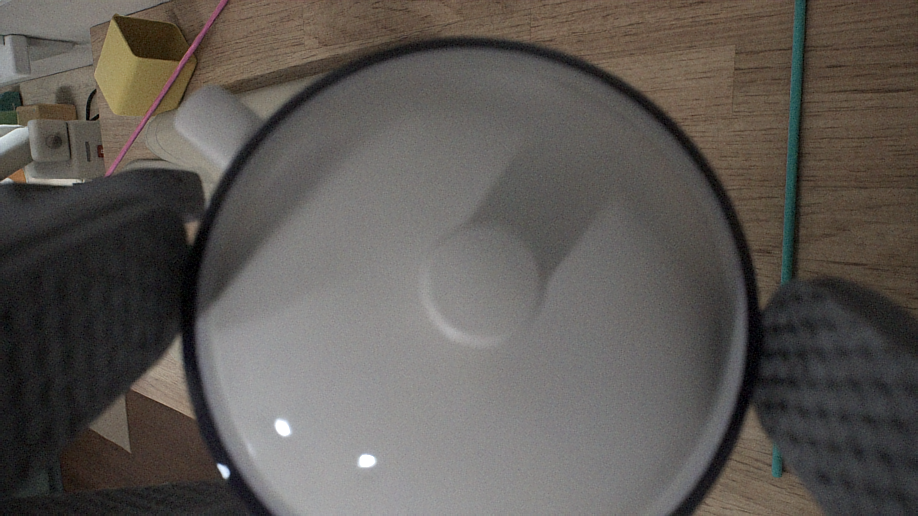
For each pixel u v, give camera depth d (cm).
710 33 39.9
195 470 295.4
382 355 8.1
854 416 7.7
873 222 35.9
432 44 10.5
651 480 9.0
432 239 8.2
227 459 9.4
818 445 8.3
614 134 9.4
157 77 75.0
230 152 11.8
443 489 8.2
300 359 8.4
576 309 8.2
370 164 8.7
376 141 8.9
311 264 8.5
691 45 40.7
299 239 8.6
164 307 9.5
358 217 8.4
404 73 10.2
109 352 8.2
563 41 46.3
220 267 9.7
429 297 7.2
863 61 35.1
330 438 8.3
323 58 62.8
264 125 10.3
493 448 8.1
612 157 9.0
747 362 9.8
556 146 8.8
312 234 8.6
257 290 8.8
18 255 6.6
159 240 9.2
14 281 6.3
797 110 37.1
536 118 9.0
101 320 7.8
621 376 8.3
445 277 7.2
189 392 9.6
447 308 7.2
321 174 8.9
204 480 16.7
